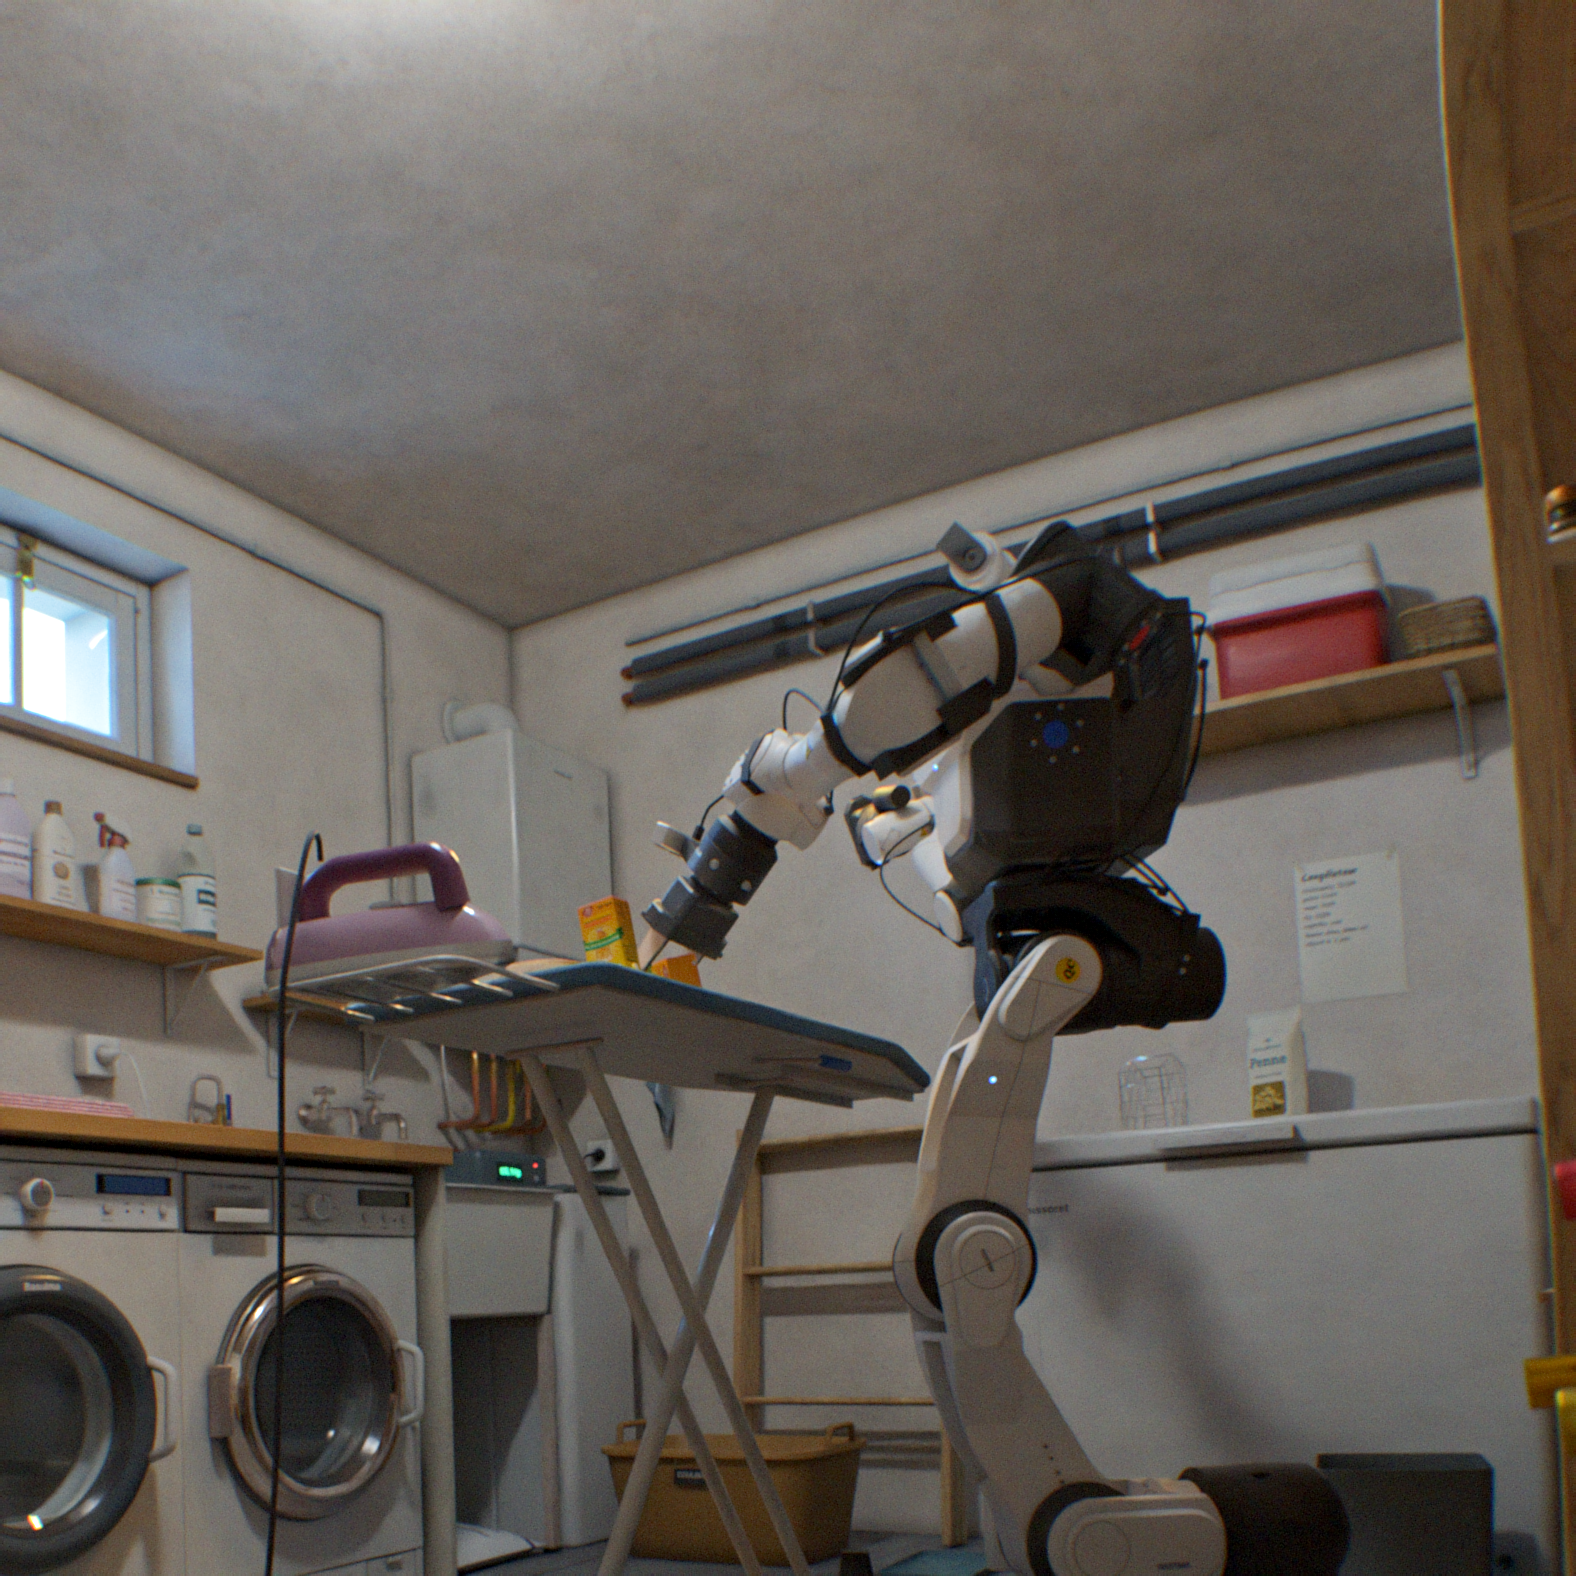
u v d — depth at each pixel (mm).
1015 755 1838
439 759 4130
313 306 3043
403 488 3770
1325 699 3186
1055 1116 3698
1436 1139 2692
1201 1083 3519
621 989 1693
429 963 1536
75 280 2905
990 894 1892
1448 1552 2353
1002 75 2467
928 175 2719
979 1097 1873
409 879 4167
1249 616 3226
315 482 3723
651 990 1715
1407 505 3288
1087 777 1849
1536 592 1127
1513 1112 2606
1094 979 1860
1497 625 3193
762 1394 4113
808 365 3321
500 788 4018
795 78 2471
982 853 1894
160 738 3634
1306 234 2875
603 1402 3969
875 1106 3948
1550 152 1468
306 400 3375
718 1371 2066
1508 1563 2591
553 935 4106
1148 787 1866
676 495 3856
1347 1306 2749
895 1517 3905
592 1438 3920
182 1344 2679
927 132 2605
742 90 2497
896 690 1611
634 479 3773
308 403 3387
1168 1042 3559
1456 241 1153
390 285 2990
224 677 3663
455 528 3978
